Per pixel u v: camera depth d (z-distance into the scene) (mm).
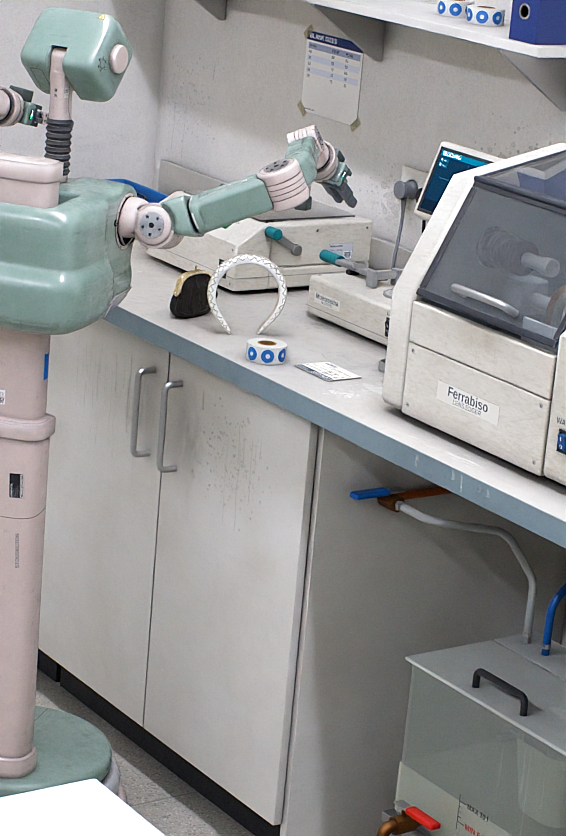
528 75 3949
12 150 5005
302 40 4692
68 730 4042
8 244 3538
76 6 4991
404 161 4446
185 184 5089
